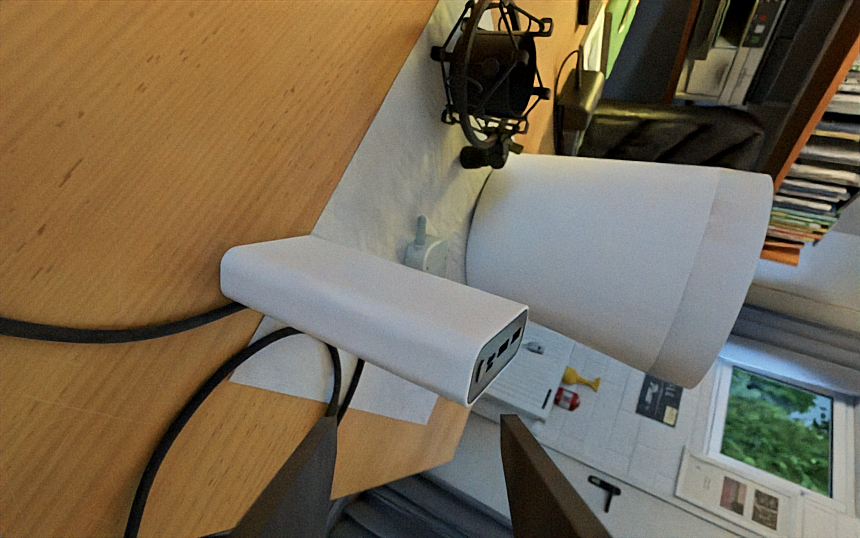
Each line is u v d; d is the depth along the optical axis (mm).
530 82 370
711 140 1312
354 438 416
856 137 1238
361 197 311
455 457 2410
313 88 244
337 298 191
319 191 273
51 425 176
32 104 142
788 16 1092
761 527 1982
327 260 230
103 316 181
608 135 1360
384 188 333
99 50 153
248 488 298
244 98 208
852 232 1680
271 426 300
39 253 155
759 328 2391
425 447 619
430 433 621
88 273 171
